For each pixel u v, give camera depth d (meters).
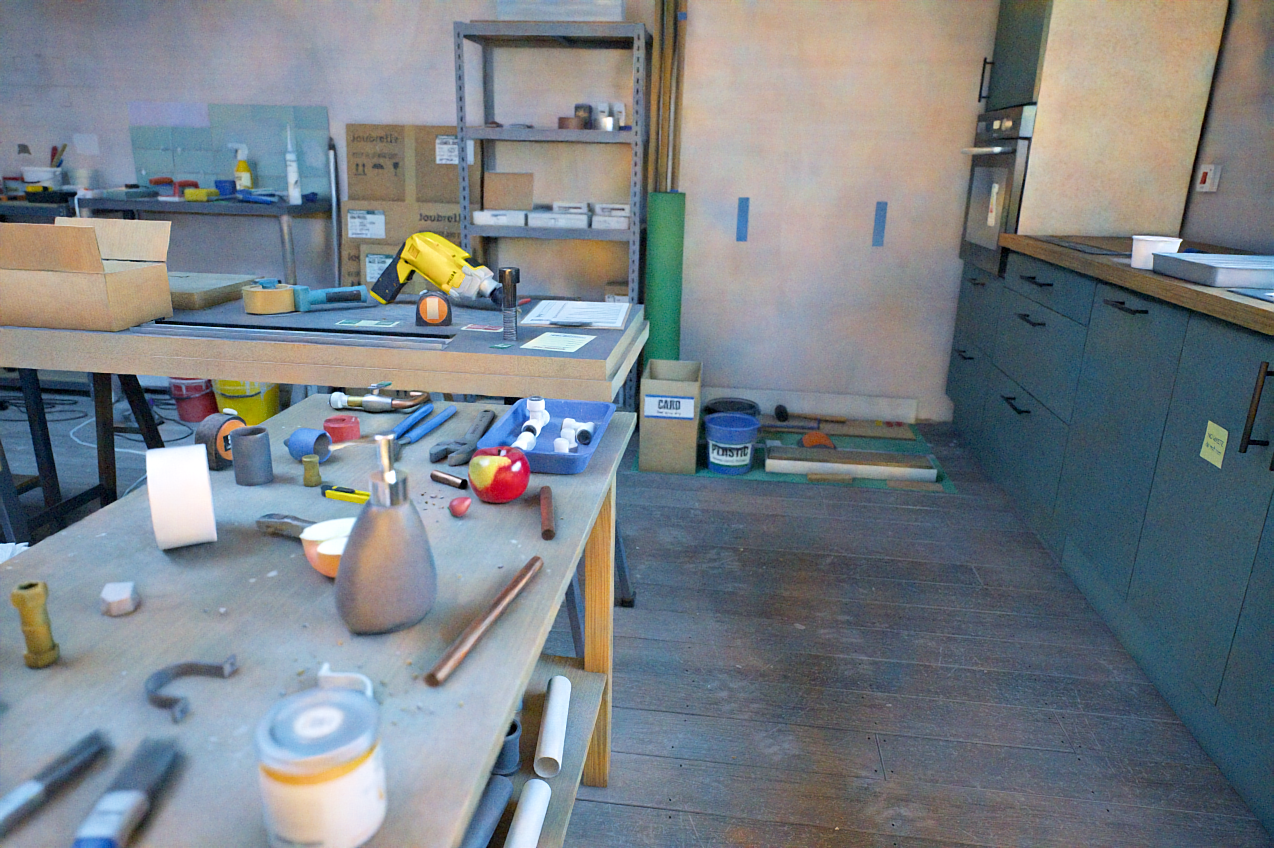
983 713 1.826
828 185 3.605
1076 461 2.327
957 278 3.653
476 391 1.512
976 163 3.427
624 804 1.545
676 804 1.546
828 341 3.801
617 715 1.786
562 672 1.505
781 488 3.053
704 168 3.647
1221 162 2.741
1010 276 2.988
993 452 3.208
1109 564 2.092
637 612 2.194
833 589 2.339
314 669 0.702
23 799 0.537
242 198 3.533
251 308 1.771
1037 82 2.858
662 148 3.487
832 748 1.704
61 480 2.953
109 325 1.581
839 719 1.793
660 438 3.124
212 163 3.898
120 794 0.540
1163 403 1.878
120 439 3.379
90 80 3.863
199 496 0.868
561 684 1.407
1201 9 2.738
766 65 3.497
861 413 3.862
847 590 2.336
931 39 3.395
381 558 0.728
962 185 3.541
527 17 3.497
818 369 3.844
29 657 0.690
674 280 3.350
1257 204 2.536
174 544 0.882
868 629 2.143
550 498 1.032
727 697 1.854
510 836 1.095
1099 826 1.522
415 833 0.536
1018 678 1.956
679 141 3.501
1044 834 1.500
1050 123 2.888
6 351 1.605
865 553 2.561
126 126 3.905
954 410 3.803
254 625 0.764
